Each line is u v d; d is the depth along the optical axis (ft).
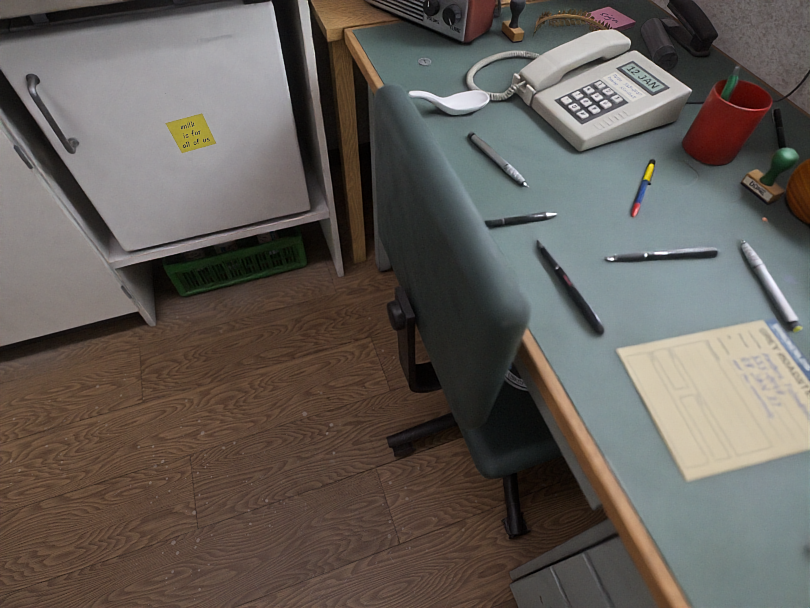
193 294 4.840
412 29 3.126
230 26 2.811
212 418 4.113
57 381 4.281
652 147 2.463
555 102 2.513
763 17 2.794
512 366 2.559
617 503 1.466
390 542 3.586
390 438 3.682
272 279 4.982
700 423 1.605
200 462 3.897
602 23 3.035
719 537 1.408
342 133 3.793
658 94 2.435
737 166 2.390
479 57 2.939
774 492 1.485
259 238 4.912
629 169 2.359
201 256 4.786
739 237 2.109
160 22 2.674
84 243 3.561
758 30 2.842
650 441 1.573
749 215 2.190
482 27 2.997
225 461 3.906
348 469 3.889
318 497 3.761
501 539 3.610
